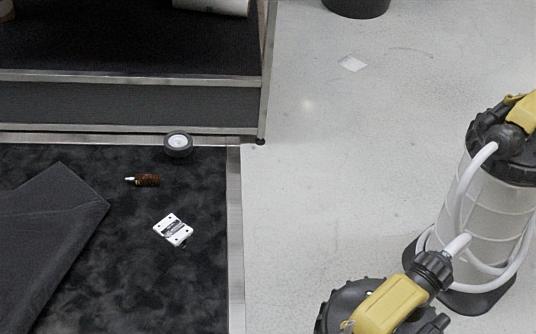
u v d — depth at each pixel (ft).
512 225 6.286
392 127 8.988
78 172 4.350
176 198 4.262
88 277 3.793
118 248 3.951
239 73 7.861
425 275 4.459
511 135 5.464
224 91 7.900
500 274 6.676
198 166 4.476
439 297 7.068
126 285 3.776
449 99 9.515
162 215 4.154
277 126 8.815
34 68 7.619
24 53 7.791
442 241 6.866
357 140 8.750
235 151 4.605
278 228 7.601
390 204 8.001
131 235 4.026
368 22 10.744
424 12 11.094
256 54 8.151
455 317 6.957
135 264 3.881
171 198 4.258
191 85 7.805
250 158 8.355
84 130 8.190
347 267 7.295
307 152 8.514
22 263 3.788
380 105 9.295
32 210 4.083
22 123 8.066
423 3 11.292
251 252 7.332
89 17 8.406
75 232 3.926
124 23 8.383
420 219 7.872
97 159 4.446
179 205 4.223
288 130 8.778
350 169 8.362
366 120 9.046
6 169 4.318
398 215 7.888
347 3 10.584
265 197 7.917
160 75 7.709
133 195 4.250
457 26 10.875
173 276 3.844
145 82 7.709
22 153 4.429
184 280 3.831
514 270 6.646
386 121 9.065
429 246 7.208
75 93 7.796
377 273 7.271
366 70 9.838
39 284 3.644
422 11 11.110
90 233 3.938
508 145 5.455
